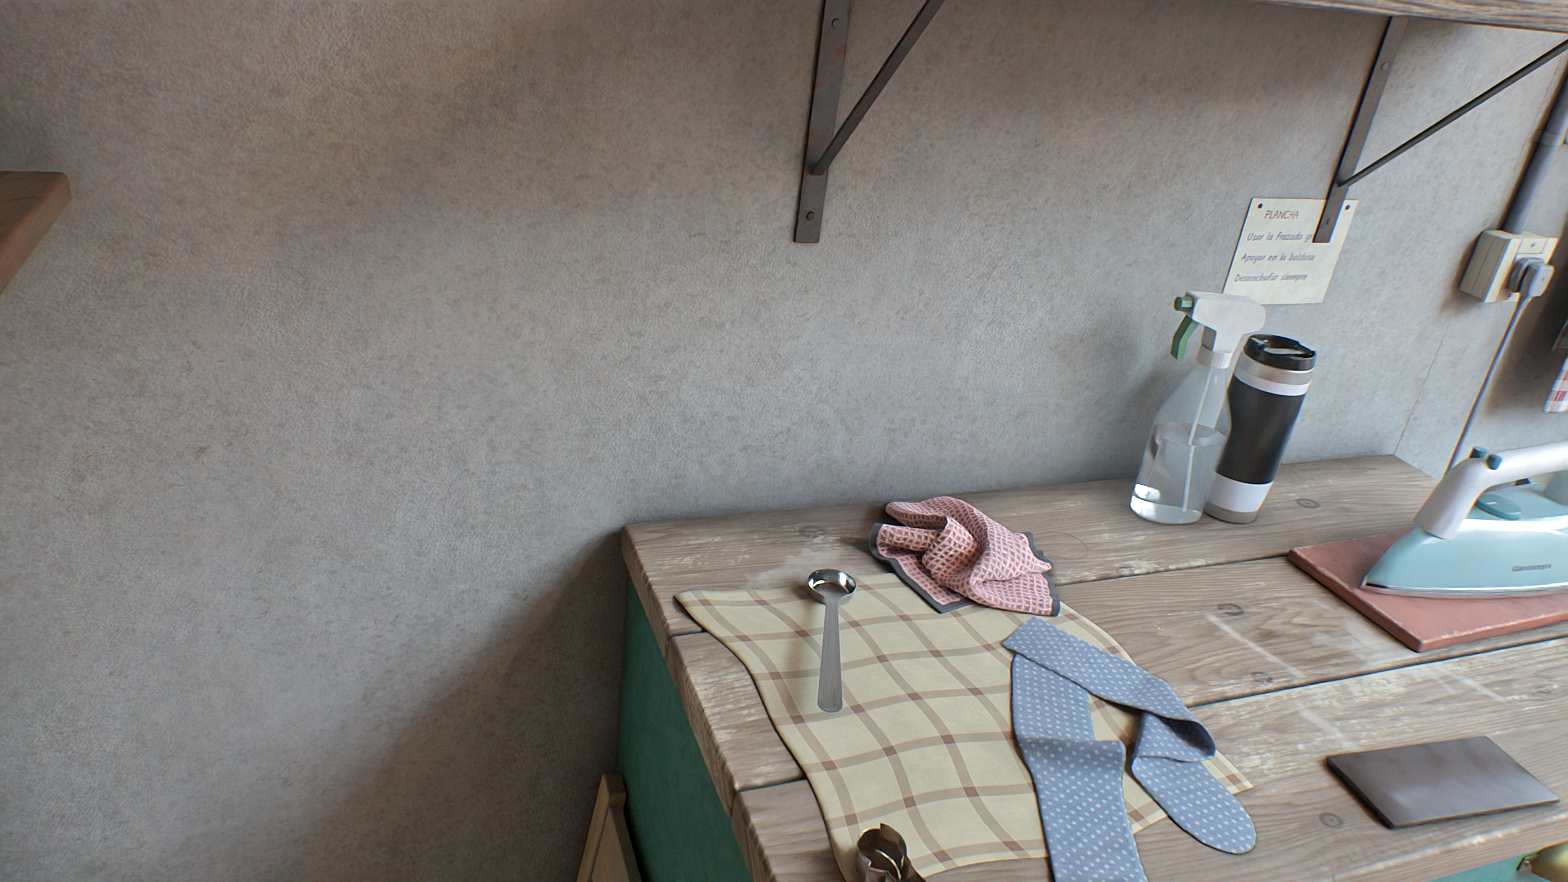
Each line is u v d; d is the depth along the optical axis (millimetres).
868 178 975
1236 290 1188
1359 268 1239
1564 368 1347
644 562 986
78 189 767
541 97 846
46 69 728
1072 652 928
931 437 1139
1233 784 808
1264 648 972
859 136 953
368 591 995
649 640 1004
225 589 946
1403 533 1170
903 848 692
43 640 911
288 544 947
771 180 944
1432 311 1315
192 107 768
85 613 912
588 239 912
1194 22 1015
